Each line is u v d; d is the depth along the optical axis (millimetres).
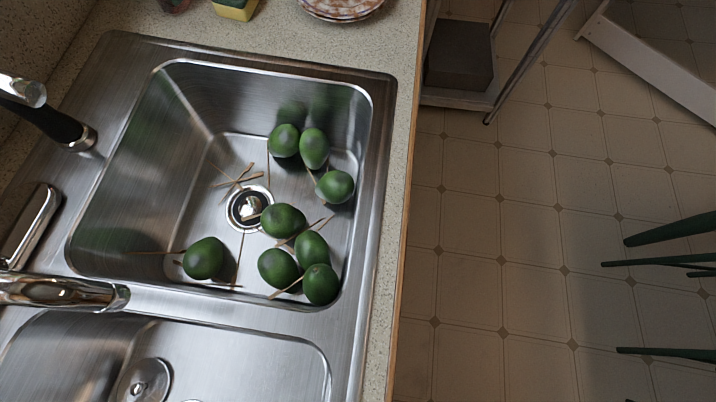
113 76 484
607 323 1274
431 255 1343
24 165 424
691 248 1405
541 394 1171
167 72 511
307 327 368
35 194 394
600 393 1183
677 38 1866
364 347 362
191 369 507
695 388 1207
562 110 1654
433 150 1531
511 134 1586
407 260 1332
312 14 527
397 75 513
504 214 1426
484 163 1518
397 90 502
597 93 1704
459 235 1381
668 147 1594
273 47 523
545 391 1176
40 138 439
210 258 505
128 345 510
